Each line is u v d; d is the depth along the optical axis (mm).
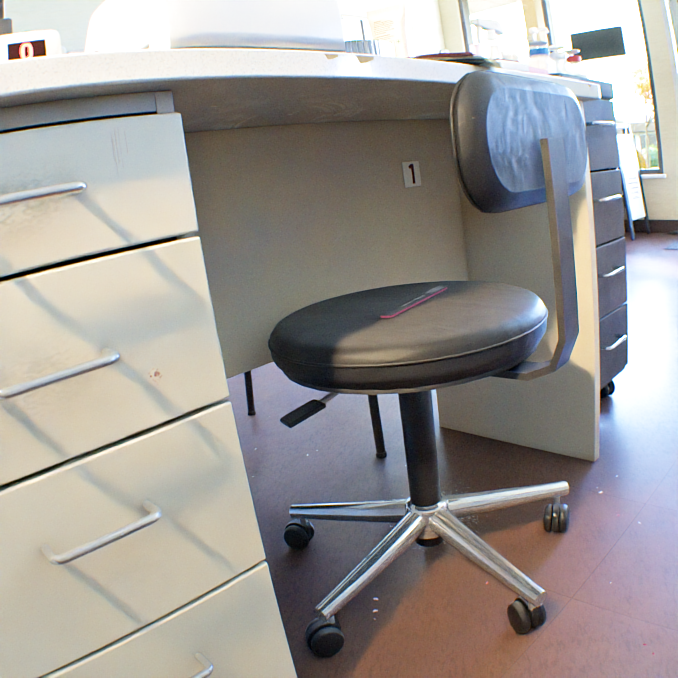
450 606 860
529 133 623
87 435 460
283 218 966
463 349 684
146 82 444
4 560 411
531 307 771
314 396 1865
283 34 529
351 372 700
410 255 1189
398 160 1141
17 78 367
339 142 1033
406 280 1187
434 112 1055
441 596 887
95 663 468
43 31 440
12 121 404
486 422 1405
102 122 443
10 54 423
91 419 462
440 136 1224
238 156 895
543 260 1183
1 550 409
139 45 498
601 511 1032
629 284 2757
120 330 474
